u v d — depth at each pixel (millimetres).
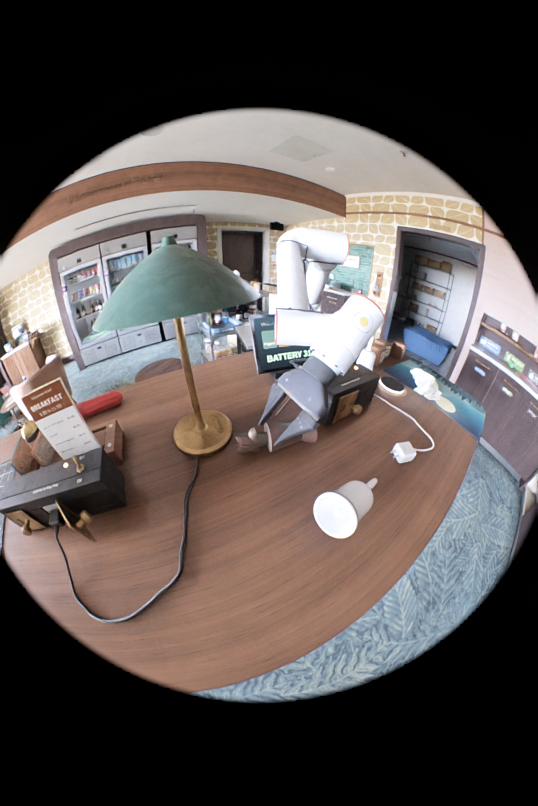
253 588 207
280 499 323
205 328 2073
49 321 2431
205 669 98
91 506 251
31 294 1863
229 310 4831
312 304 859
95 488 238
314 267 615
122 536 247
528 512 457
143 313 166
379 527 266
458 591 466
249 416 489
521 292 633
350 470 363
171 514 293
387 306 2505
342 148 753
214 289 194
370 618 556
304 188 1778
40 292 1989
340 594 190
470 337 1523
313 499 321
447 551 726
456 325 3653
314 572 223
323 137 639
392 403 528
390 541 242
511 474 967
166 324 3187
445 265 2940
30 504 172
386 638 424
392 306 2476
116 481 294
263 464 382
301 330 403
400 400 540
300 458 391
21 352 1999
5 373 1864
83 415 449
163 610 165
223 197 1750
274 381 611
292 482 349
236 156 1102
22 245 690
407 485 321
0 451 311
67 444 287
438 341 2850
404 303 4552
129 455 385
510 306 854
